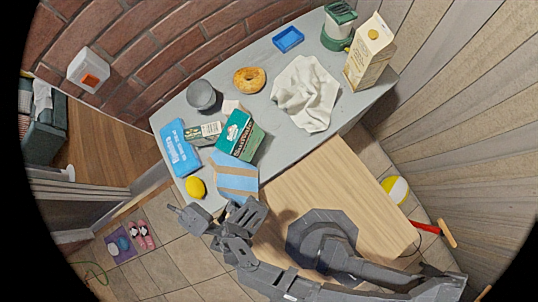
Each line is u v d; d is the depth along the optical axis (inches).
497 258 19.34
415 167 40.99
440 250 41.32
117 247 44.29
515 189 14.52
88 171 54.00
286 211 21.98
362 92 24.24
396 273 10.00
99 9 10.11
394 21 24.78
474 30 14.00
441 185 33.63
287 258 19.98
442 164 30.72
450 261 39.04
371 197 21.90
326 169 23.32
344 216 21.10
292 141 22.86
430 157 33.68
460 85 19.83
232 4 20.33
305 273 19.16
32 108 47.32
